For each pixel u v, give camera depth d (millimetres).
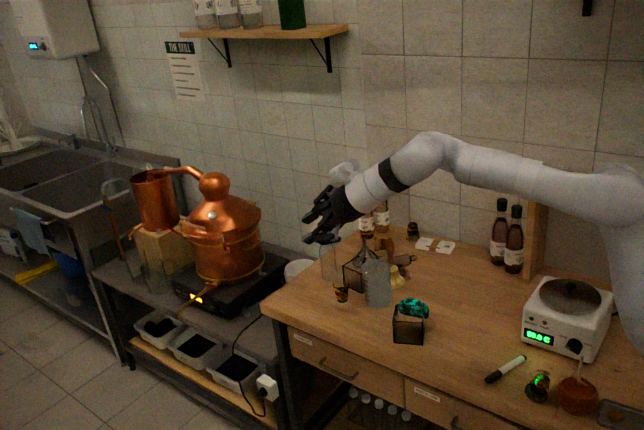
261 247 2167
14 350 3061
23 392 2735
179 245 2419
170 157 2843
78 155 3319
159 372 2762
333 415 2147
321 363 1604
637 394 1212
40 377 2826
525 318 1352
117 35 2707
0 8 3378
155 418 2481
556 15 1428
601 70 1416
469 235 1891
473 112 1689
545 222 1628
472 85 1654
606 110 1448
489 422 1310
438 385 1335
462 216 1876
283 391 1941
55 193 2916
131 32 2623
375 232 2026
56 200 2926
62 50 2658
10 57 3571
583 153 1533
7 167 3213
